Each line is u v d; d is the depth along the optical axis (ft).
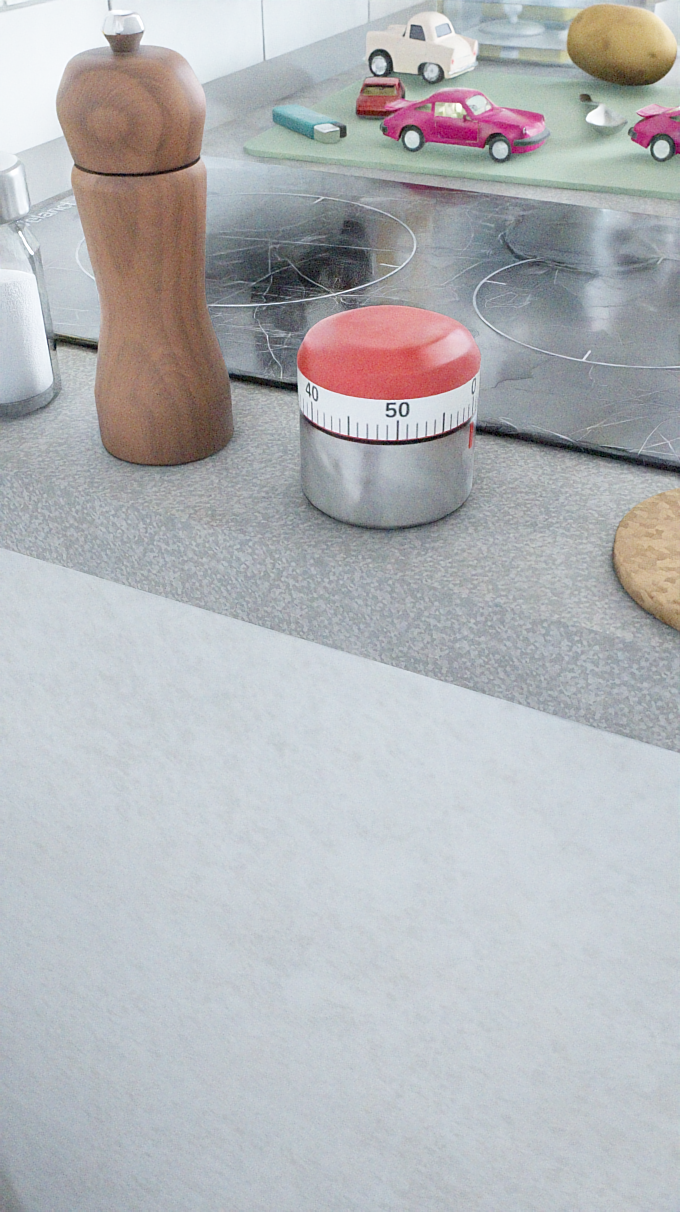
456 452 1.244
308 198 2.236
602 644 1.129
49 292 1.835
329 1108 1.905
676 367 1.582
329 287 1.842
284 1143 2.053
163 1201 2.472
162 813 1.650
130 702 1.539
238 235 2.057
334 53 3.283
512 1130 1.687
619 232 2.054
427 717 1.297
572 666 1.161
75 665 1.550
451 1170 1.833
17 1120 2.608
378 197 2.238
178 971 1.884
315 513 1.306
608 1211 1.689
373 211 2.165
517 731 1.246
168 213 1.233
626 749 1.190
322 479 1.265
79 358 1.663
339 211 2.167
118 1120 2.341
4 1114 2.625
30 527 1.431
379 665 1.287
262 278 1.878
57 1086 2.389
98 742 1.625
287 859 1.572
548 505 1.316
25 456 1.422
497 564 1.218
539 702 1.207
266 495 1.340
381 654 1.274
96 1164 2.533
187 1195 2.392
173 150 1.200
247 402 1.541
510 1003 1.520
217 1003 1.883
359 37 3.417
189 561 1.333
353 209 2.176
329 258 1.954
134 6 2.501
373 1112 1.846
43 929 2.024
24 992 2.207
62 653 1.548
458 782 1.333
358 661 1.299
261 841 1.576
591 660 1.145
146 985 1.962
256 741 1.462
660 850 1.246
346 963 1.646
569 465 1.392
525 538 1.259
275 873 1.603
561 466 1.390
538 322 1.717
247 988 1.812
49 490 1.377
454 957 1.521
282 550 1.256
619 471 1.379
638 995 1.394
